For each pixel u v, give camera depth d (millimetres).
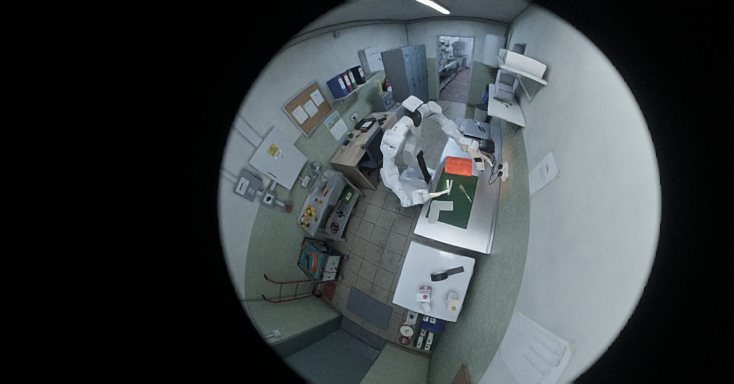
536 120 510
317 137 1150
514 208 671
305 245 1194
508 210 750
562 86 248
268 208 669
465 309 861
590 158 189
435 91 2967
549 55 246
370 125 1749
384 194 2096
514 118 675
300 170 976
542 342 150
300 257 1137
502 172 908
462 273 890
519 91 756
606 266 102
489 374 205
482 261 947
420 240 1814
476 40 1352
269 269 610
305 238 1203
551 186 374
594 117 147
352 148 1562
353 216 1955
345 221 1718
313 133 1063
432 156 2377
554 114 345
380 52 1256
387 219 1934
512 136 895
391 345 1113
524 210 552
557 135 341
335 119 1310
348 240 1799
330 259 1291
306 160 1022
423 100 2908
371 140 1418
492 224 941
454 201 1059
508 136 1014
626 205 82
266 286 491
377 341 1172
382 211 1984
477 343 429
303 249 1170
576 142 241
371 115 1843
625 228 78
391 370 654
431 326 1223
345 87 1003
